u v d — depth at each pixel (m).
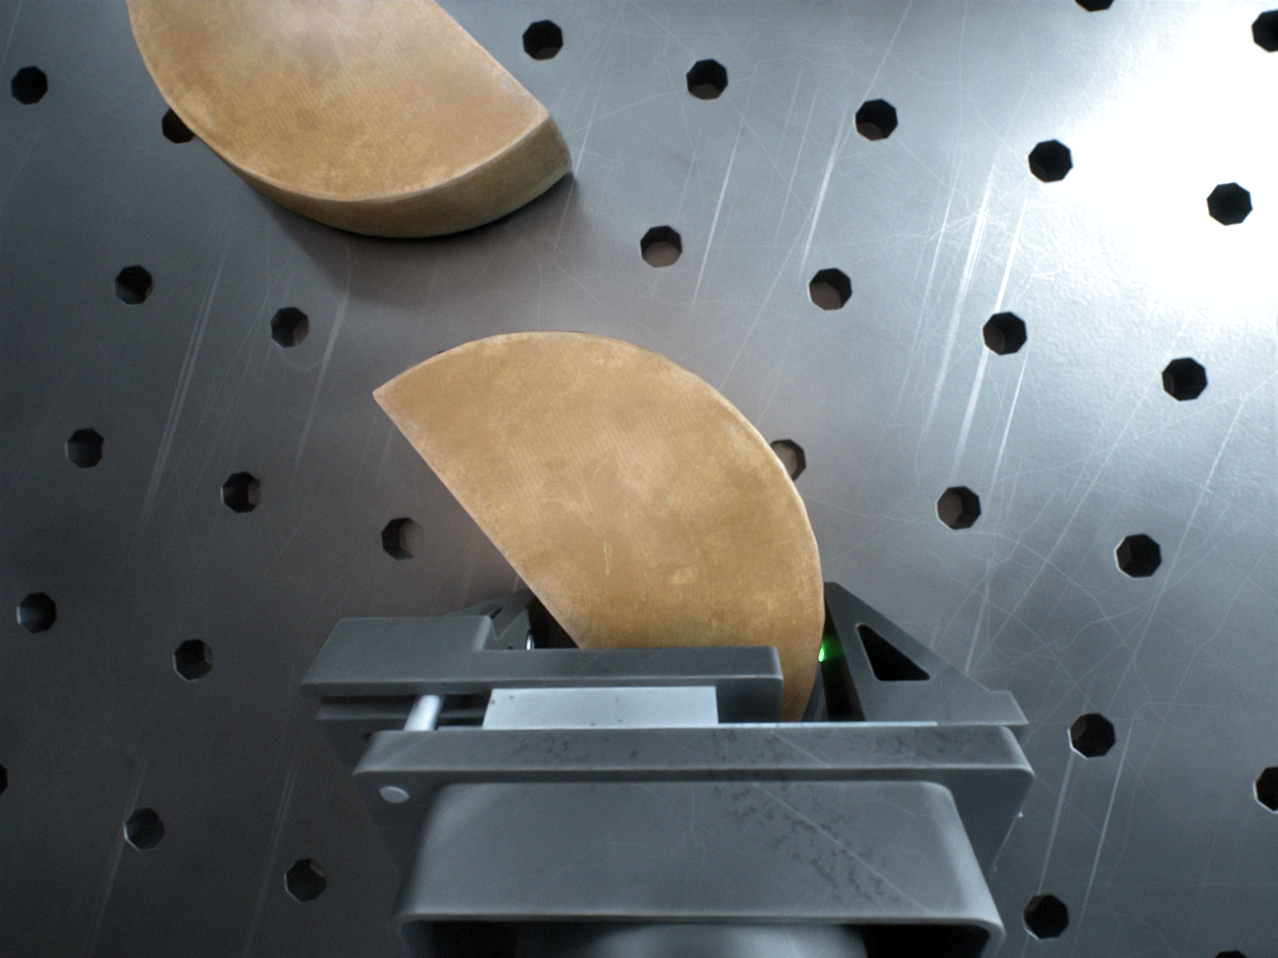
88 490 0.189
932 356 0.179
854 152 0.182
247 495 0.198
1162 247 0.177
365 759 0.099
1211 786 0.172
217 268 0.189
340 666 0.116
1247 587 0.173
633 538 0.152
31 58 0.194
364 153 0.158
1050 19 0.180
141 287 0.200
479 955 0.119
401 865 0.113
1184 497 0.174
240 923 0.182
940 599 0.176
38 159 0.193
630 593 0.151
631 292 0.183
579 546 0.152
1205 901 0.171
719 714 0.114
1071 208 0.178
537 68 0.187
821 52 0.183
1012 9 0.181
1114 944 0.171
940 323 0.179
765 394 0.180
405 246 0.187
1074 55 0.180
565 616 0.151
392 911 0.086
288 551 0.185
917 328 0.179
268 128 0.160
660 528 0.152
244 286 0.188
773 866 0.086
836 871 0.085
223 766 0.184
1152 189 0.177
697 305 0.182
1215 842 0.171
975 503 0.179
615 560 0.151
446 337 0.185
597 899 0.084
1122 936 0.171
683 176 0.184
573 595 0.151
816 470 0.179
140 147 0.191
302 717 0.183
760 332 0.181
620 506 0.152
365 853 0.181
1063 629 0.175
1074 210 0.178
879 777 0.095
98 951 0.184
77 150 0.192
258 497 0.198
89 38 0.193
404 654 0.117
